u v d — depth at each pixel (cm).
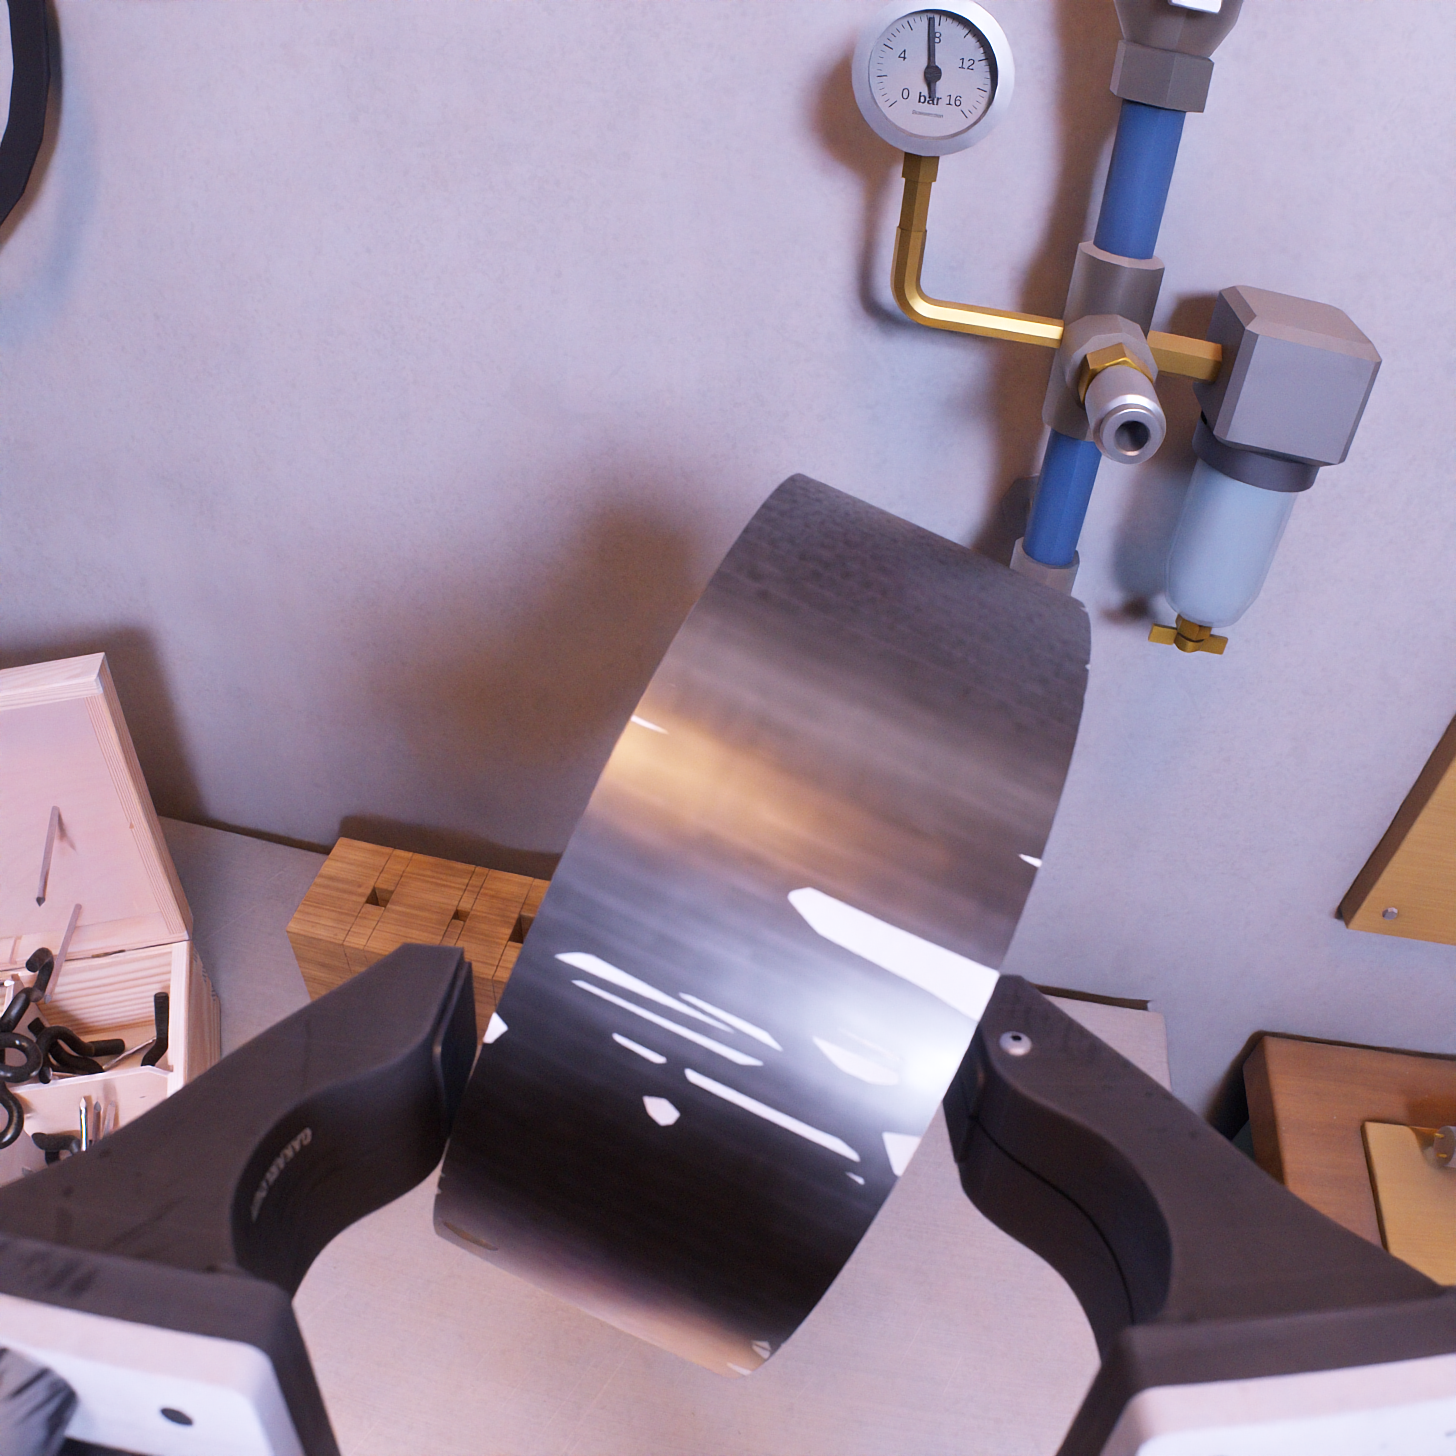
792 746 12.4
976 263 41.5
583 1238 12.9
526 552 55.2
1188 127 36.1
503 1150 12.6
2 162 42.3
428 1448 44.0
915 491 48.6
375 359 49.6
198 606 62.3
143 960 56.2
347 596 59.4
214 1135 10.2
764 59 37.9
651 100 39.7
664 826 12.0
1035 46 35.6
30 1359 6.6
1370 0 31.4
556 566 55.4
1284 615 48.4
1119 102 36.2
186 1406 6.8
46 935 55.8
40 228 47.7
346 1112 11.4
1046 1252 12.0
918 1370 48.1
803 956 11.7
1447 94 32.7
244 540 58.3
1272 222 37.6
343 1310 48.7
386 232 45.3
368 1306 49.0
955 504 48.6
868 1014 11.6
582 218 43.4
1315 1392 6.8
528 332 47.3
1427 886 54.4
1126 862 60.5
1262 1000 65.8
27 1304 7.0
